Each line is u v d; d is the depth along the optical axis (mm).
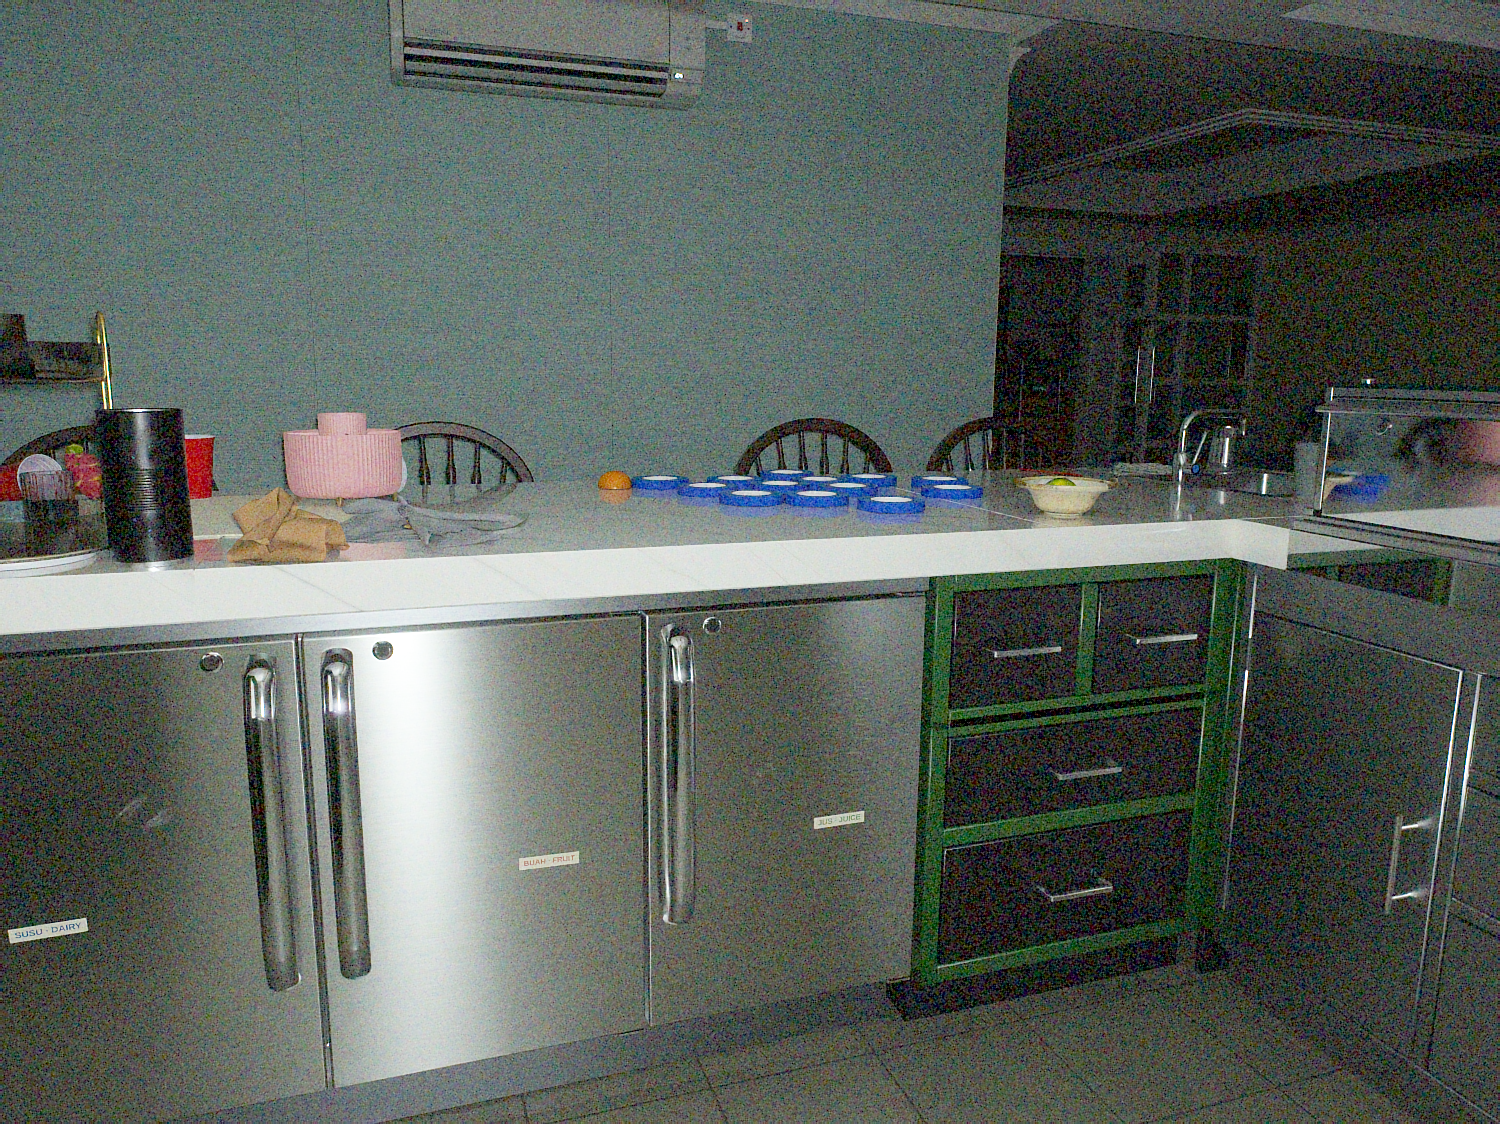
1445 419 1534
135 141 3005
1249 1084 1788
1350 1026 1756
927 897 1858
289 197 3156
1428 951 1615
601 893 1655
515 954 1626
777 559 1623
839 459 3884
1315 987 1820
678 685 1575
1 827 1365
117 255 3039
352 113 3173
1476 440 1491
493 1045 1640
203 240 3103
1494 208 7207
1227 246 8963
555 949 1646
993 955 1932
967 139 3832
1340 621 1736
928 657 1796
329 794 1439
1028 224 8281
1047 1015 1976
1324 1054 1867
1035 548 1772
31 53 2891
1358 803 1720
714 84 3505
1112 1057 1856
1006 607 1808
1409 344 7891
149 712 1399
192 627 1404
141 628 1384
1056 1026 1943
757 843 1730
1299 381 8853
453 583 1470
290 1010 1528
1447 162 5744
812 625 1695
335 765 1431
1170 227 8647
